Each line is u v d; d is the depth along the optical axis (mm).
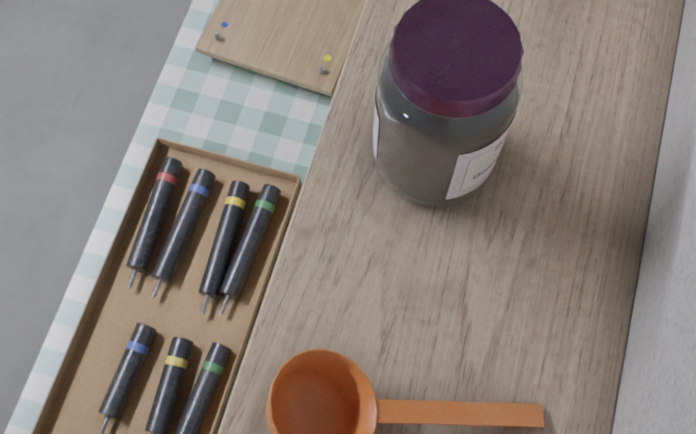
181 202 1312
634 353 466
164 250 1251
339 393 468
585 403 472
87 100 2245
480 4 419
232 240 1264
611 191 521
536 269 502
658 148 533
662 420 390
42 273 2063
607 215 515
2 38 2319
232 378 1192
